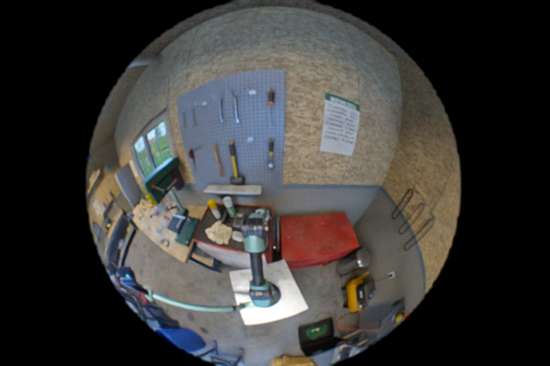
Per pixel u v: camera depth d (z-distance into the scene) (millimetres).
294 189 878
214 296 728
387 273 342
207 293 733
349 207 1035
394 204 586
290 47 218
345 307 456
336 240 756
